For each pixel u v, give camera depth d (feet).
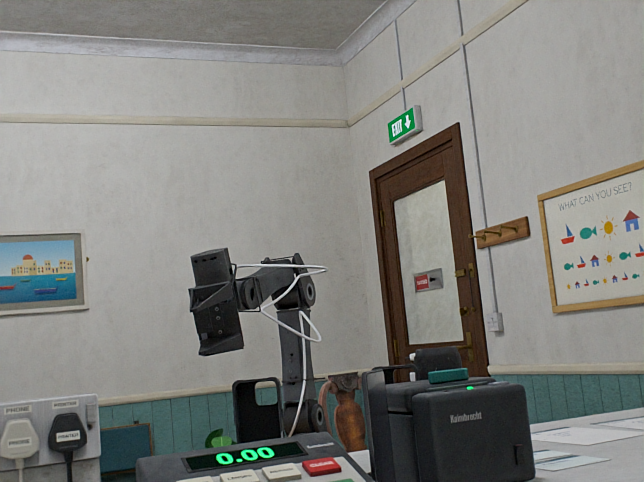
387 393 3.588
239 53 16.881
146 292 15.426
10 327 14.420
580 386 10.937
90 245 15.173
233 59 16.852
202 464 3.113
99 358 14.908
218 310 4.392
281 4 14.959
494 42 12.515
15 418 3.503
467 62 13.237
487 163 12.815
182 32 15.797
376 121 16.421
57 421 3.501
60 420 3.504
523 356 12.134
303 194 16.989
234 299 4.437
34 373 14.448
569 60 10.926
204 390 15.480
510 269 12.353
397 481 3.527
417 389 3.448
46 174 15.080
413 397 3.374
